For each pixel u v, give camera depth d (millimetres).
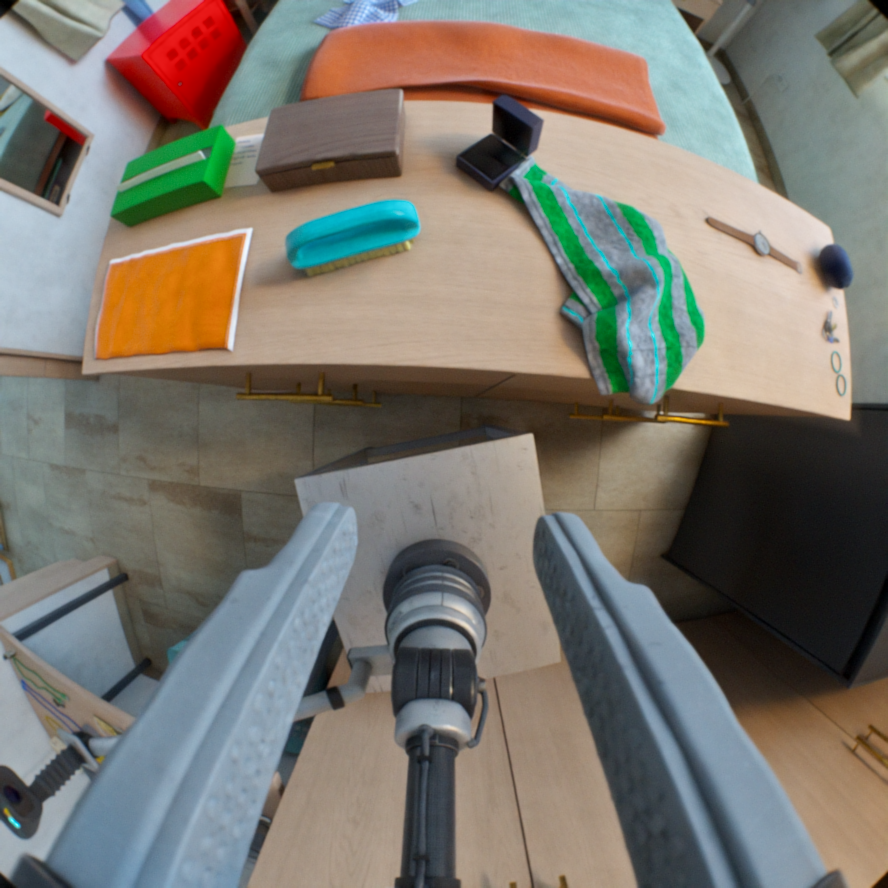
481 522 585
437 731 234
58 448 1166
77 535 1204
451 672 276
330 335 394
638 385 378
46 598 758
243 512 1188
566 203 364
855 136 437
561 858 346
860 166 495
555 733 697
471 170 362
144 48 451
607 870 296
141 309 385
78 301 906
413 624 400
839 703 457
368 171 359
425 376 541
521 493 581
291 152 320
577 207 364
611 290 367
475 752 649
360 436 1165
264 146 318
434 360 397
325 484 579
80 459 1171
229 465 1173
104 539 1204
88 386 1142
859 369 807
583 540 78
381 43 468
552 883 293
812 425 658
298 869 299
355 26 443
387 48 474
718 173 369
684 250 383
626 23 487
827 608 461
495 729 726
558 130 368
